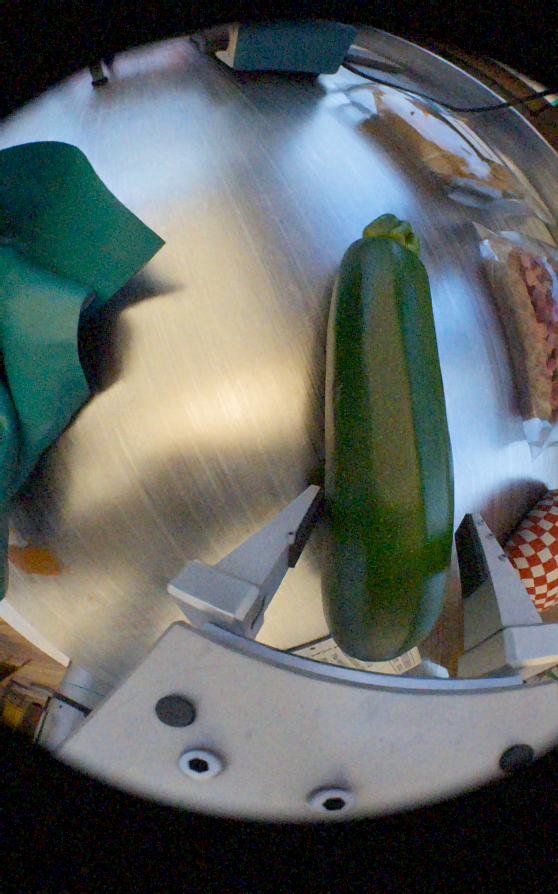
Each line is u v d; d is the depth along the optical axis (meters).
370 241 0.067
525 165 0.098
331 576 0.076
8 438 0.054
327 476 0.084
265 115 0.073
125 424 0.085
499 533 0.142
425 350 0.066
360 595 0.066
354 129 0.085
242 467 0.097
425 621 0.062
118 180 0.066
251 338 0.092
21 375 0.056
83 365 0.079
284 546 0.063
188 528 0.095
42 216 0.050
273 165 0.082
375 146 0.090
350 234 0.095
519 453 0.135
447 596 0.139
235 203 0.082
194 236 0.081
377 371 0.066
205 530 0.096
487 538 0.063
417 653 0.144
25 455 0.066
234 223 0.084
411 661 0.146
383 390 0.066
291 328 0.095
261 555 0.059
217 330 0.089
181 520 0.094
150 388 0.086
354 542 0.070
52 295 0.051
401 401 0.065
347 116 0.082
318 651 0.117
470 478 0.125
